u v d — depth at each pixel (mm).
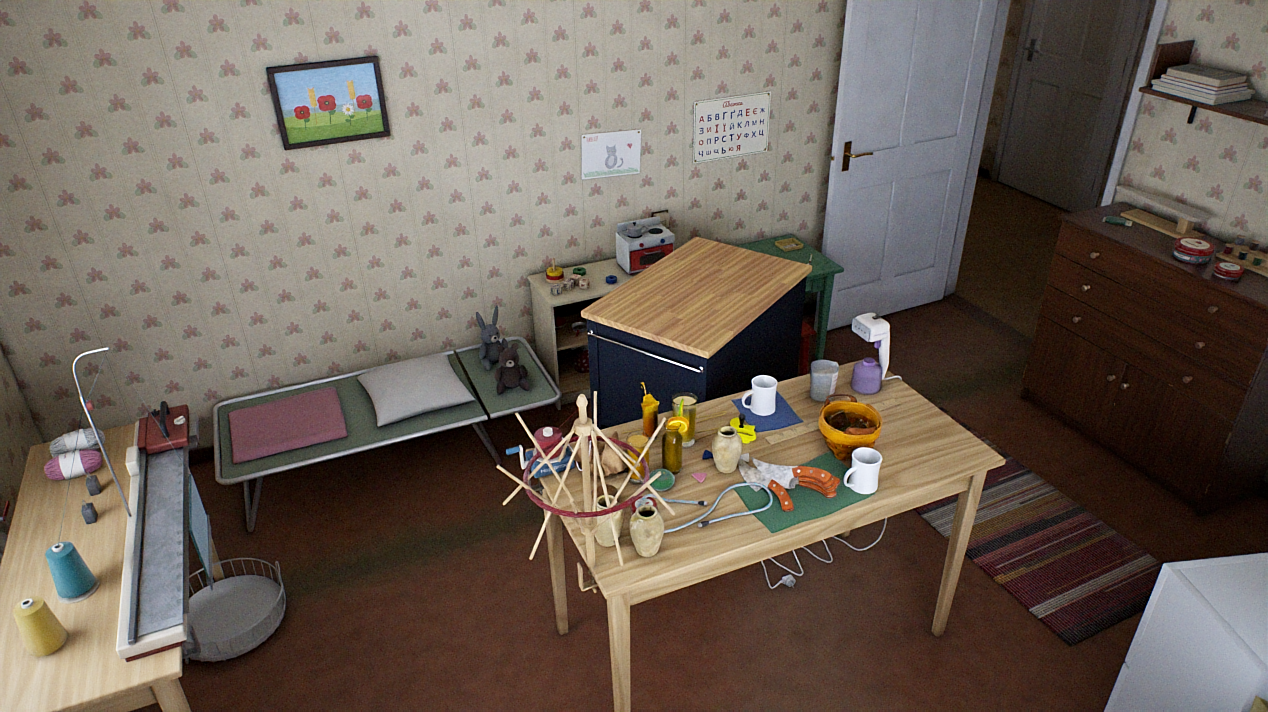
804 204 4694
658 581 2259
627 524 2419
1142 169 3813
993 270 5507
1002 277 5421
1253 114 3145
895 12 4107
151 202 3410
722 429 2573
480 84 3704
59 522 2563
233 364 3847
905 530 3504
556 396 3826
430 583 3308
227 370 3849
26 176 3202
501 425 4178
